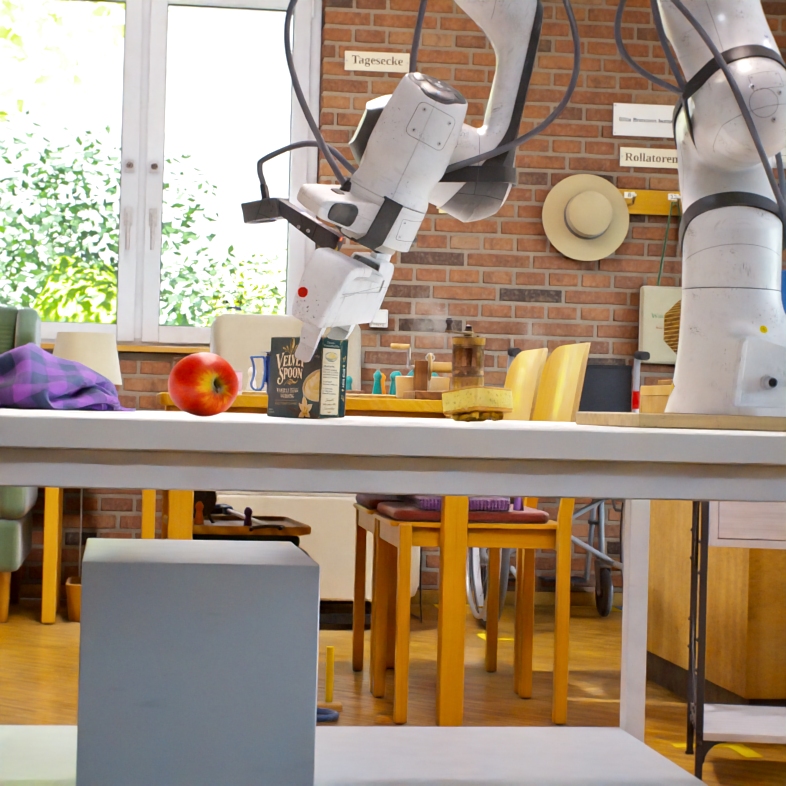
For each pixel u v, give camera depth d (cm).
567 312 720.1
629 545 298.7
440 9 714.4
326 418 205.6
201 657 226.6
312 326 202.6
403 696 436.8
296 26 716.2
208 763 226.6
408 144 199.9
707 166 217.7
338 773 257.0
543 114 719.3
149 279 708.5
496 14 211.0
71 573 695.3
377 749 275.9
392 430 157.6
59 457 154.7
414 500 448.3
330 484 157.8
